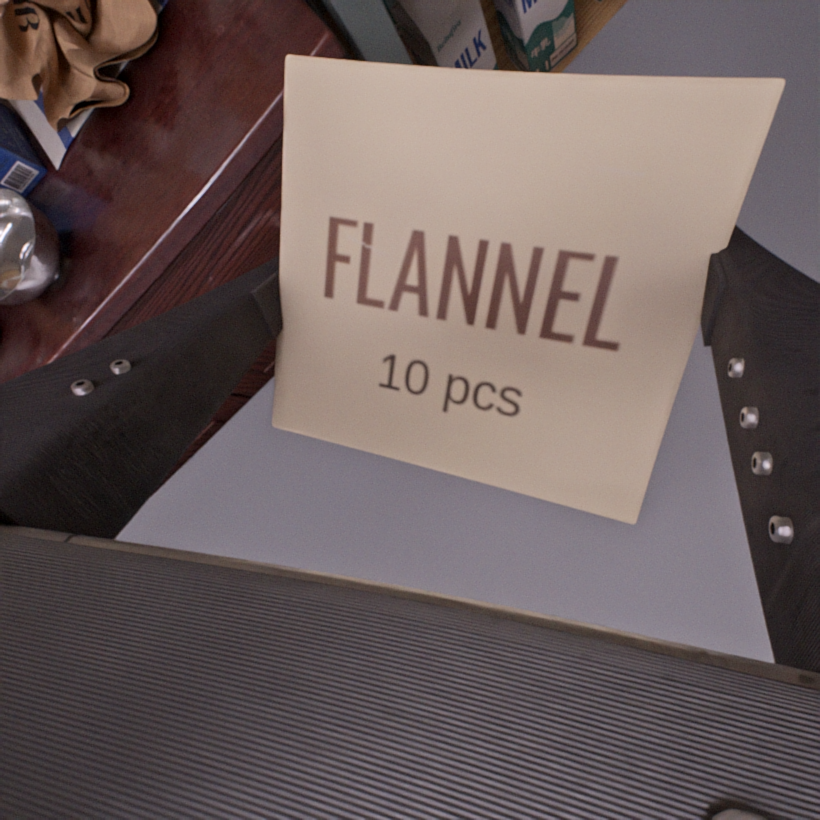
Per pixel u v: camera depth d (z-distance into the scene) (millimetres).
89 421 87
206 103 436
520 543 441
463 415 125
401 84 111
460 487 465
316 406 137
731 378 82
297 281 130
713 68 425
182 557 68
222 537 556
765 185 403
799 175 396
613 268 107
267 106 413
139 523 599
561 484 122
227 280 529
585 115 102
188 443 108
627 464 116
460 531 461
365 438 135
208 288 522
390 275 122
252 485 549
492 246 113
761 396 68
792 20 409
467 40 597
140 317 501
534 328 115
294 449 535
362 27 425
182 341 105
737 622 382
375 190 118
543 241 110
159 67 458
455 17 565
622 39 453
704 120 97
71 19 466
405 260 120
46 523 82
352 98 115
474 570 453
